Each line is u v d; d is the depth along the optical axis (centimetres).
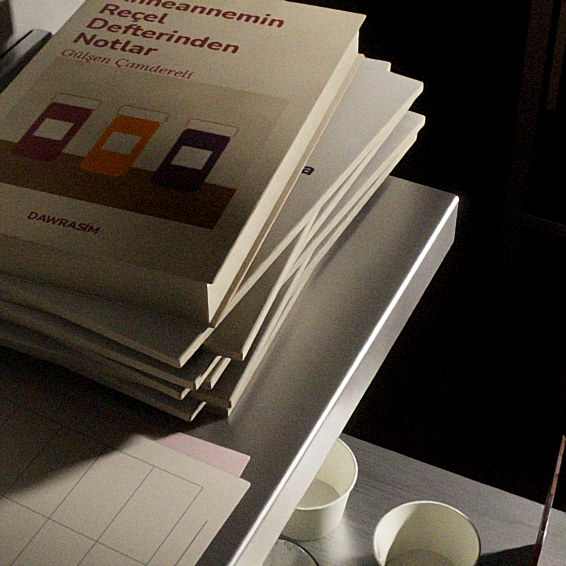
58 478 46.5
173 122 52.8
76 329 48.4
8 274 49.1
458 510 112.4
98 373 49.4
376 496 113.6
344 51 57.0
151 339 46.6
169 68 55.9
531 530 110.6
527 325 235.7
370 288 54.5
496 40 310.6
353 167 54.8
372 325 52.8
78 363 49.5
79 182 49.8
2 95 54.5
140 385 48.9
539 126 218.4
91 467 47.0
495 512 112.2
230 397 47.8
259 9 59.7
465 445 214.1
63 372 50.8
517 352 230.5
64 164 50.7
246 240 49.4
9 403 49.3
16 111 53.5
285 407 49.4
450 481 114.9
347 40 57.7
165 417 49.0
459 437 215.5
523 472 209.6
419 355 230.0
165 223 47.9
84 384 50.3
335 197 54.4
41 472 46.7
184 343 46.4
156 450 47.6
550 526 110.9
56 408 49.1
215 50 57.0
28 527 44.8
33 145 51.7
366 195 57.7
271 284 49.5
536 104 212.9
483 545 109.5
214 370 47.5
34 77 55.5
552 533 110.3
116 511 45.4
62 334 48.4
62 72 55.8
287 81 55.1
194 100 54.0
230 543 44.6
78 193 49.3
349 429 216.9
